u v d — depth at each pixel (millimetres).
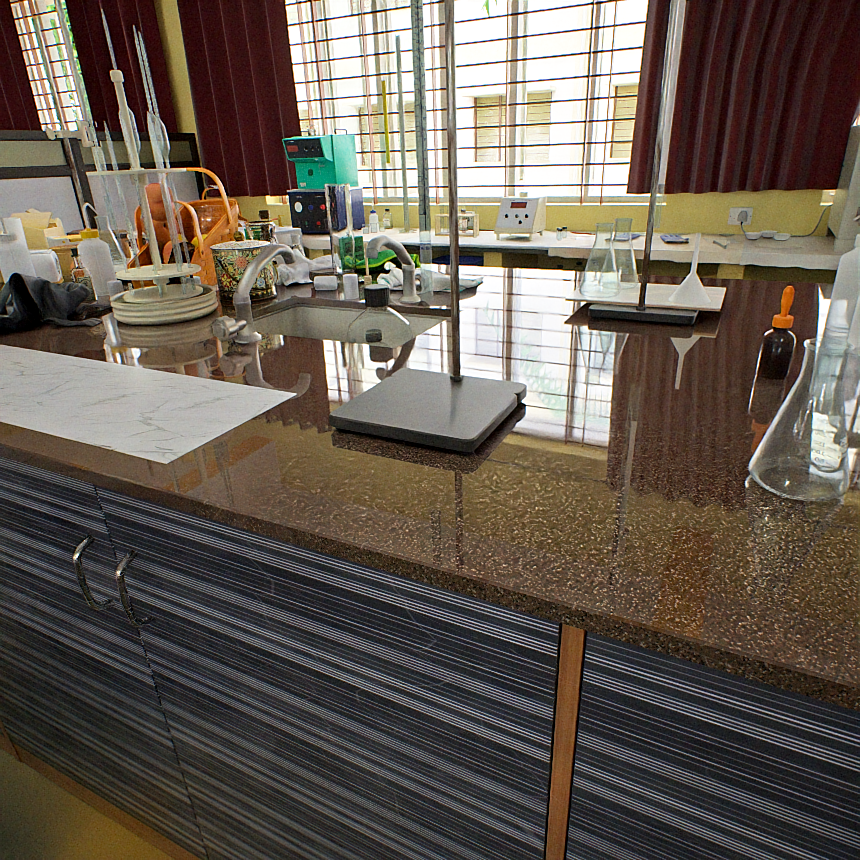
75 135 1674
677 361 965
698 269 3556
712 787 502
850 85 2844
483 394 801
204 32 4246
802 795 465
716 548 515
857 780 439
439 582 510
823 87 2923
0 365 1067
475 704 594
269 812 891
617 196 3737
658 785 528
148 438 760
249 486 641
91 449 738
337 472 663
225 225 1700
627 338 1090
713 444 694
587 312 1274
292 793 836
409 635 599
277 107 4324
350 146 3978
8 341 1218
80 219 4024
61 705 1105
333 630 651
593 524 554
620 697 509
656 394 839
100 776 1158
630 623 440
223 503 611
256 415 818
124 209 4293
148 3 4416
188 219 1804
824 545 514
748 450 677
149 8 4428
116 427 796
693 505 578
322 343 1128
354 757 730
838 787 449
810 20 2877
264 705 778
